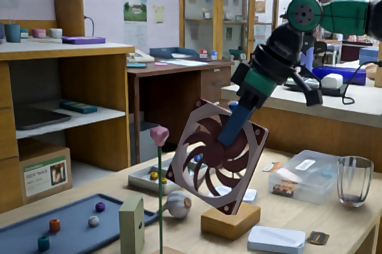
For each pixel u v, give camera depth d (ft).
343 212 3.223
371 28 1.650
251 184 3.593
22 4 8.190
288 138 4.572
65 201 3.036
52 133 9.196
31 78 8.563
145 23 10.986
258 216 2.936
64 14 8.690
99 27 9.806
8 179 6.595
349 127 4.253
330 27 1.686
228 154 1.883
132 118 11.212
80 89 8.935
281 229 2.793
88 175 8.756
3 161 6.476
